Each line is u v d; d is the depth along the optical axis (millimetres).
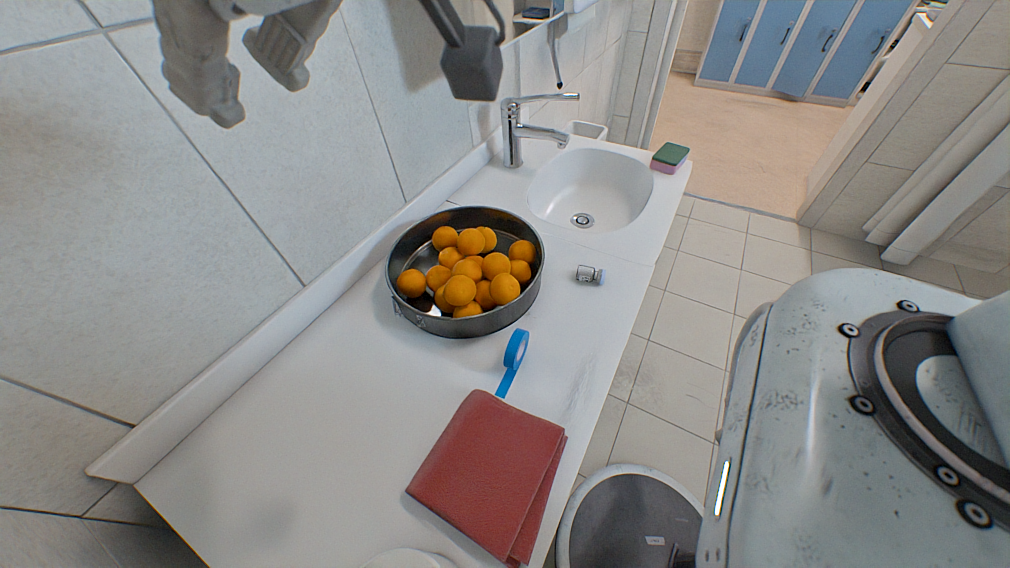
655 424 1220
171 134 360
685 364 1368
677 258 1753
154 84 337
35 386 335
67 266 327
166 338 417
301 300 550
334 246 587
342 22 473
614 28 1479
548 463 411
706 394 1285
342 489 419
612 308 587
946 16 1226
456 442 427
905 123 1427
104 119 316
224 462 443
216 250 433
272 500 414
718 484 187
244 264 468
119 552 392
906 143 1467
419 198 717
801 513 139
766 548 136
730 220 1936
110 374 382
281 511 406
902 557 129
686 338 1445
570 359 526
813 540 133
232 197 429
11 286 302
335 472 432
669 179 836
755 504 149
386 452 446
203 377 459
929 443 149
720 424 1213
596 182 1003
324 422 473
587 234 713
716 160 2360
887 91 1445
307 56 216
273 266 505
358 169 577
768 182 2173
